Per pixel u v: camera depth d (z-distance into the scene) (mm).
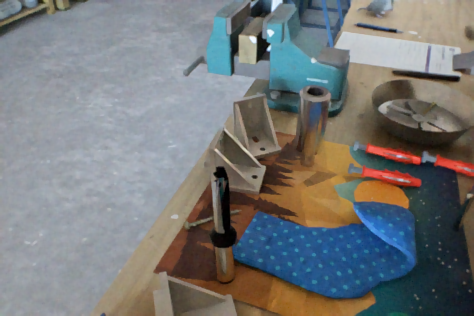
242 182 466
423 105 610
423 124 567
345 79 635
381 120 554
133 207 1690
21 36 3308
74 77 2688
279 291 367
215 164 459
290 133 577
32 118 2271
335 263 382
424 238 415
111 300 362
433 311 350
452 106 592
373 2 1158
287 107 619
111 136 2120
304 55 596
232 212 439
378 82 703
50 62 2887
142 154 1990
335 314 348
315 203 459
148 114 2298
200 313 344
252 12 3441
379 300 359
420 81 616
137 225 1608
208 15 3709
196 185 487
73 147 2042
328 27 2851
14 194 1760
